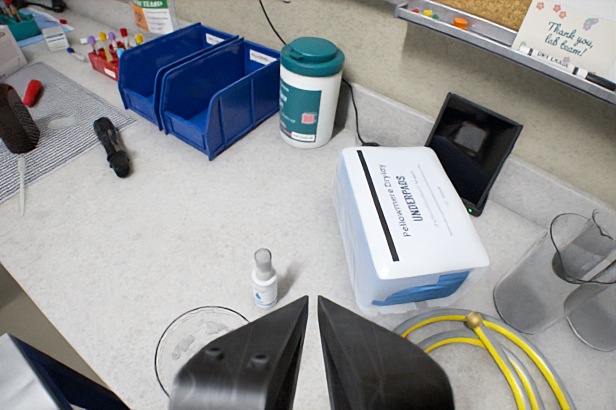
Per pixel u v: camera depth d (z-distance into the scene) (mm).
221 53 677
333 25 619
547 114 501
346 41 626
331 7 598
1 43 724
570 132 495
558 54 413
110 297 427
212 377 65
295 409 367
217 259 488
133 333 400
